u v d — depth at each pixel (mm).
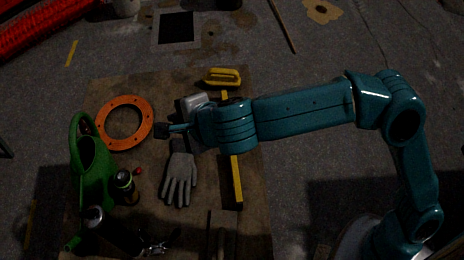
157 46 2647
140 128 1237
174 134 1233
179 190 1098
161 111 1289
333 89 427
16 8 3218
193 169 1130
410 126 424
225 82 1280
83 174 956
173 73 1378
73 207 1135
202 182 1133
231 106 454
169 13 2856
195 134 545
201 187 1124
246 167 1143
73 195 1157
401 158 482
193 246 1035
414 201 546
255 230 1038
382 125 436
